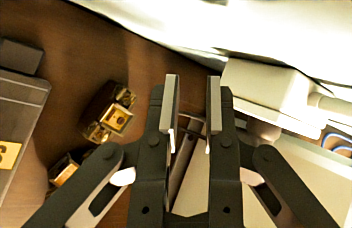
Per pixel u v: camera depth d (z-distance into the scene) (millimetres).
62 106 380
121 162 123
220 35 239
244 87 286
